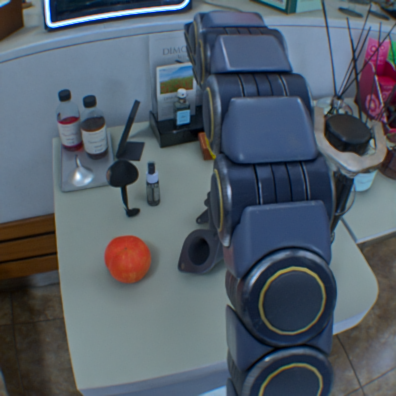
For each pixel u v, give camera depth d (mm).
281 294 198
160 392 717
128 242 678
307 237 208
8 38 897
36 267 1380
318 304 200
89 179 880
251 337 204
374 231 806
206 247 753
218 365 615
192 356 609
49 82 927
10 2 846
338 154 451
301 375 197
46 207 1214
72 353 598
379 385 1230
